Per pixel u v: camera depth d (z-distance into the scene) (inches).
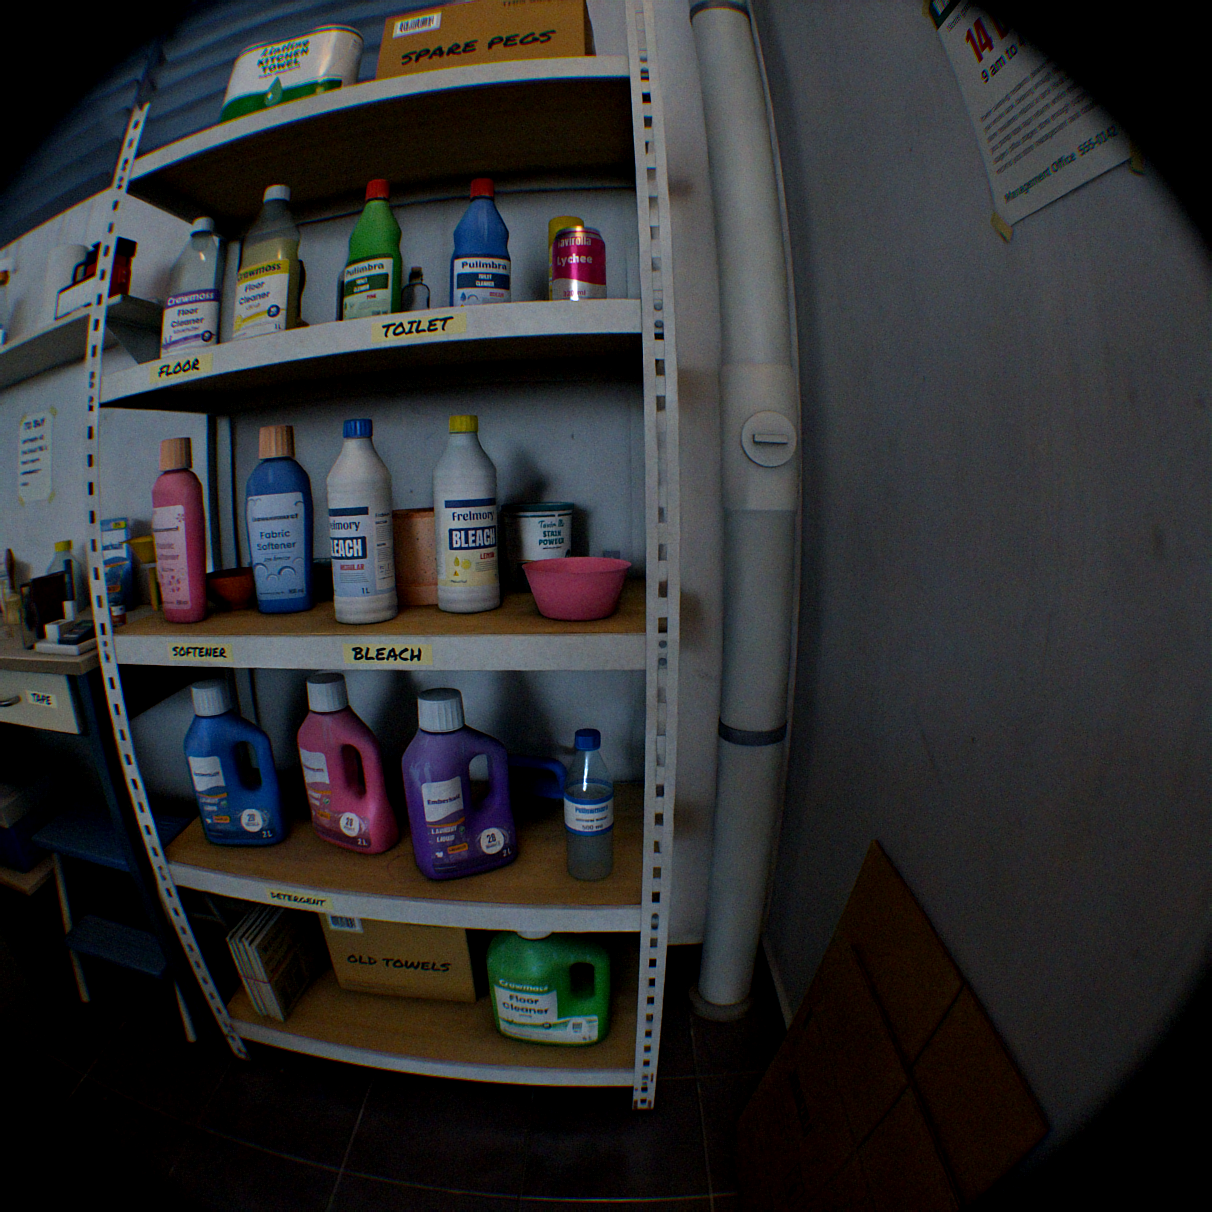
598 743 34.58
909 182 21.23
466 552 33.69
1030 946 15.28
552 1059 37.19
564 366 41.73
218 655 30.60
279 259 28.92
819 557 40.63
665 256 26.15
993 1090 13.94
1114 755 12.88
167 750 49.82
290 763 49.42
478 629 30.98
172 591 32.88
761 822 42.89
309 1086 36.82
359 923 41.30
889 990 23.41
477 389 43.24
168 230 40.38
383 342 27.33
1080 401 13.86
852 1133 20.47
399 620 33.14
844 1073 23.60
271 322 29.60
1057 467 15.54
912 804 26.13
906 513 27.23
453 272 30.88
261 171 31.70
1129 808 11.90
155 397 34.48
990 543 20.05
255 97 26.36
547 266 41.30
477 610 34.40
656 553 28.90
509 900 33.60
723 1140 33.35
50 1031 32.70
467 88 24.61
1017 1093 12.71
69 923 37.86
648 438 27.89
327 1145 31.32
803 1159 23.27
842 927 30.11
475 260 30.62
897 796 27.86
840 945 29.67
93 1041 34.00
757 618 39.99
